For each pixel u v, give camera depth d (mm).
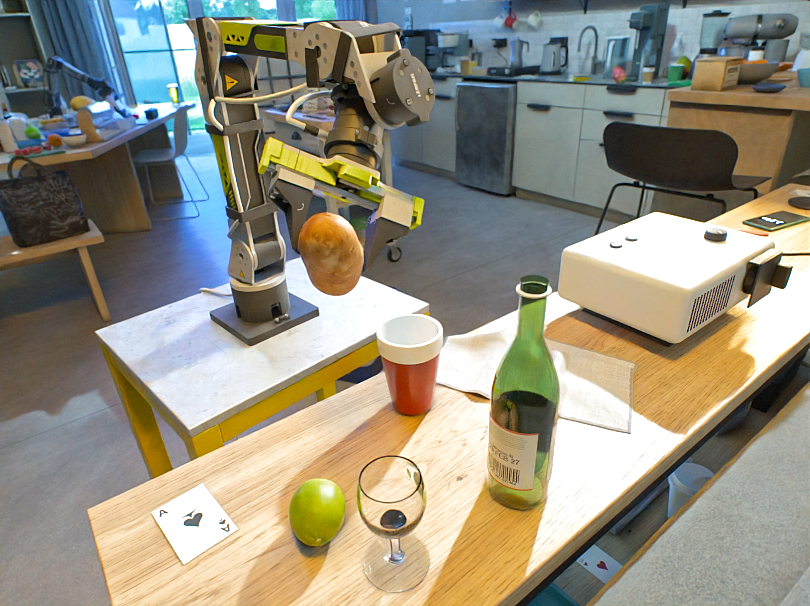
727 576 517
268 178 808
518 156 4067
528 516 542
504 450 518
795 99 1744
